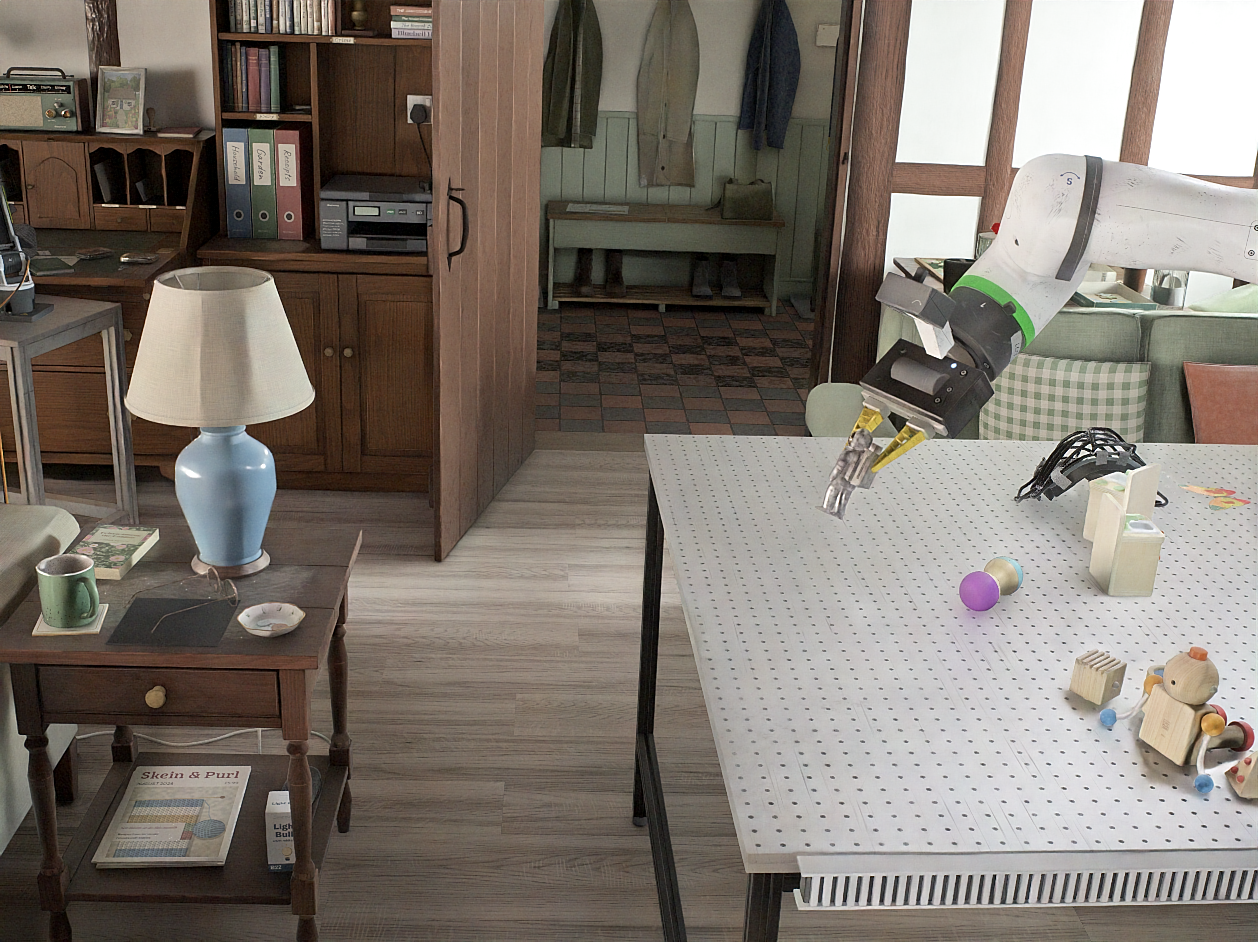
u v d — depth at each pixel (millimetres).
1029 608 1992
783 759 1592
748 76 6883
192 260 4274
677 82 6830
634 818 2885
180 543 2558
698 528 2219
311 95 4314
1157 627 1951
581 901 2648
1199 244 1401
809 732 1649
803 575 2067
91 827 2523
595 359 6132
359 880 2678
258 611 2282
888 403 1554
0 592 2372
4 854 2699
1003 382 3353
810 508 2322
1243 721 1641
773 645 1854
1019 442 2685
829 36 6894
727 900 2669
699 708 3345
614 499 4589
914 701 1729
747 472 2467
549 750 3143
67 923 2382
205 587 2391
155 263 4048
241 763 2742
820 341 4946
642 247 6854
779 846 1435
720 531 2211
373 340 4366
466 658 3530
